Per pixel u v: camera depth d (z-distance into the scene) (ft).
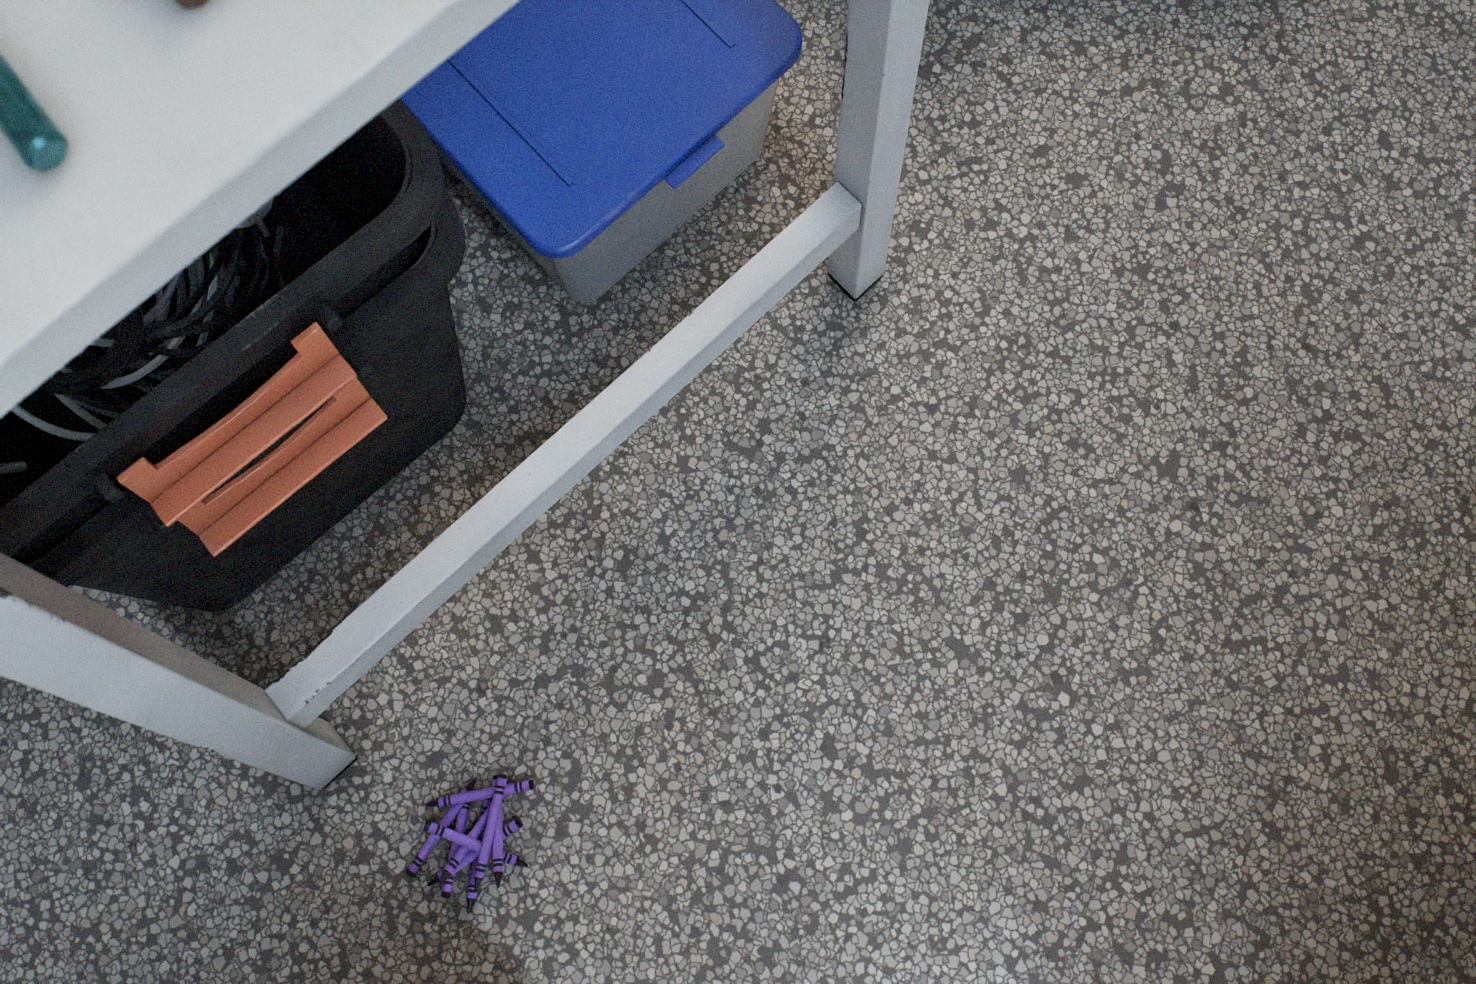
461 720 3.896
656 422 4.168
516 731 3.885
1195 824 3.787
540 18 3.943
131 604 4.010
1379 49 4.545
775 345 4.242
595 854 3.779
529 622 3.981
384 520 4.081
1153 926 3.706
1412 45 4.549
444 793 3.835
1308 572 4.002
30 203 1.635
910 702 3.898
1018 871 3.754
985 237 4.348
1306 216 4.357
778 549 4.040
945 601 3.987
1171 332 4.240
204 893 3.758
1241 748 3.849
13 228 1.625
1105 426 4.148
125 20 1.713
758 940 3.706
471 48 3.914
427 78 3.885
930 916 3.720
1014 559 4.024
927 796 3.818
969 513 4.068
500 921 3.728
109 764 3.868
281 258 3.978
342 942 3.716
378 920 3.733
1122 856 3.763
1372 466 4.100
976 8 4.609
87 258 1.612
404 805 3.826
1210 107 4.483
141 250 1.619
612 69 3.889
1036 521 4.059
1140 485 4.090
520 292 4.306
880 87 3.213
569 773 3.847
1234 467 4.104
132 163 1.650
